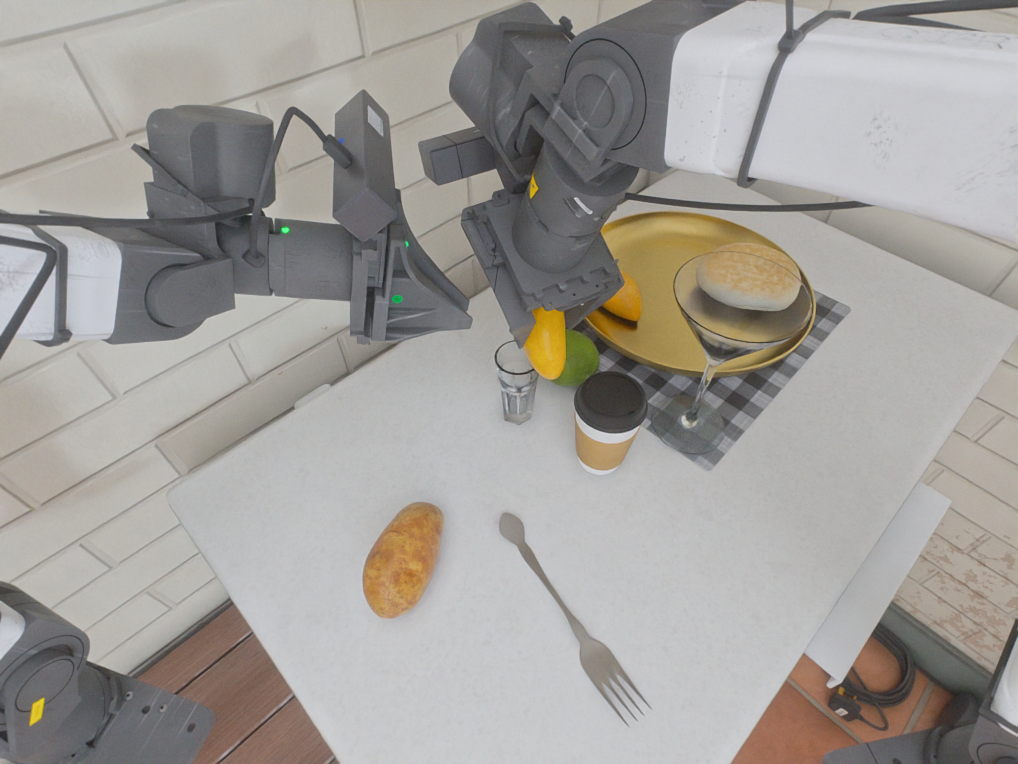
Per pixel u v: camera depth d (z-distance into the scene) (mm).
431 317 479
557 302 425
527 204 378
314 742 773
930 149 203
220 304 373
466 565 524
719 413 632
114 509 656
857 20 232
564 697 457
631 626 491
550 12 694
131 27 426
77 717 404
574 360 610
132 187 484
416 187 700
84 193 463
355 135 373
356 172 347
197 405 654
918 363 682
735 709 453
